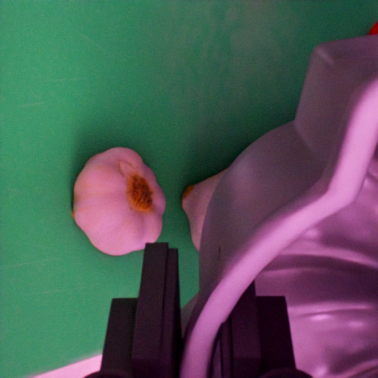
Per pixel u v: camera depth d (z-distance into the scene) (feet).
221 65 1.265
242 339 0.462
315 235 0.811
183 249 1.332
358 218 0.811
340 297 0.840
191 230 1.263
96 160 1.121
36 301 1.214
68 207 1.196
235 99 1.298
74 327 1.264
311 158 0.550
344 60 0.549
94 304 1.271
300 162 0.554
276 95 1.340
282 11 1.296
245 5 1.255
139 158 1.162
